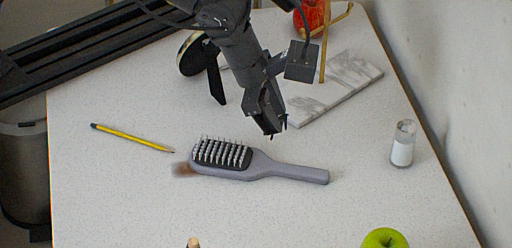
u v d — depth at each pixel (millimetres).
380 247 1367
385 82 1767
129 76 1765
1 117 2233
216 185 1553
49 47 1769
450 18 1542
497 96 1393
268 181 1562
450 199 1539
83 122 1665
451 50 1553
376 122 1680
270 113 1486
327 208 1519
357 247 1457
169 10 1862
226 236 1469
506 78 1356
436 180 1572
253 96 1450
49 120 1667
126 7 1864
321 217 1504
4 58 1722
